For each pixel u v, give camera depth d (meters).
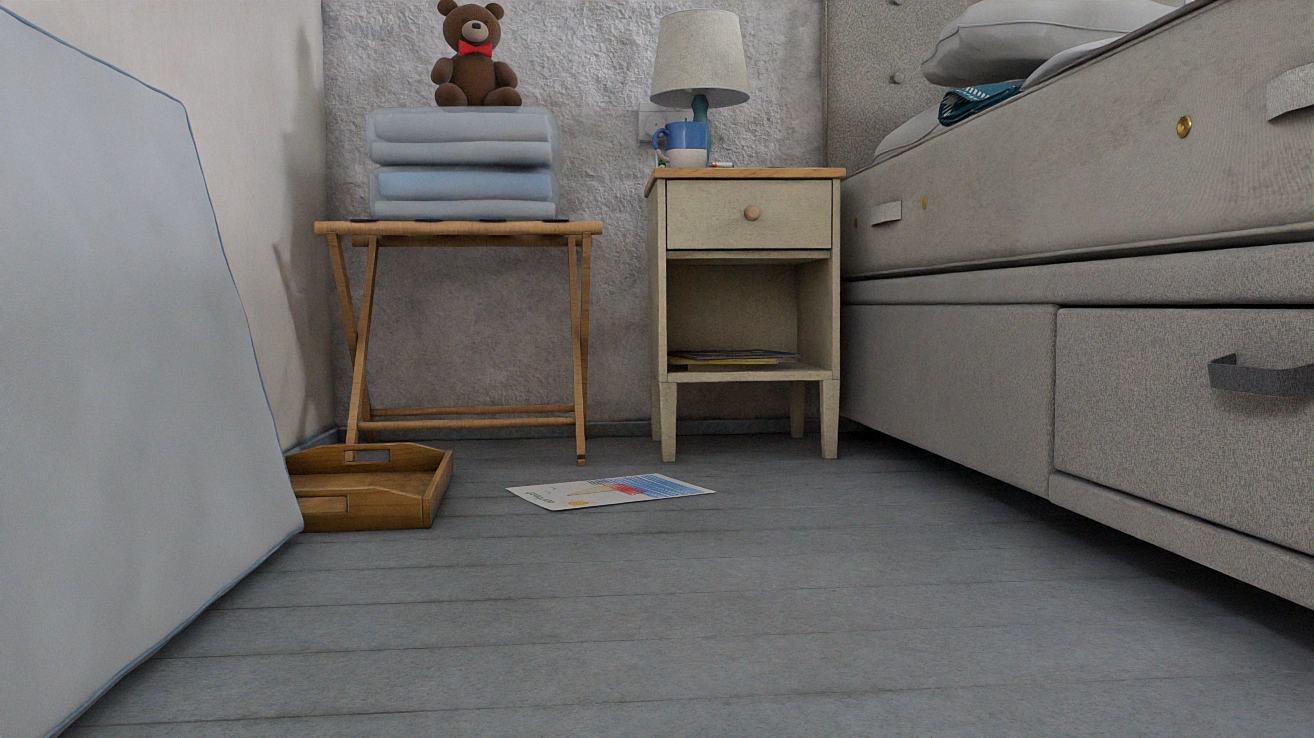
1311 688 0.786
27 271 0.802
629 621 0.970
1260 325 0.840
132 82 1.121
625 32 2.298
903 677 0.817
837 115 2.290
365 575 1.145
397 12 2.237
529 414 2.337
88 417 0.836
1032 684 0.802
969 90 1.615
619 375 2.351
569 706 0.765
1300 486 0.796
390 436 2.286
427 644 0.909
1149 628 0.934
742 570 1.151
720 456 2.019
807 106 2.347
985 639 0.908
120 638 0.811
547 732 0.718
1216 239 0.911
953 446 1.523
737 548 1.256
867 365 1.963
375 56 2.257
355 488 1.366
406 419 2.316
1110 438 1.078
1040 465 1.239
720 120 2.319
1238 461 0.870
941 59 2.037
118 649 0.803
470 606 1.023
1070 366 1.162
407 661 0.865
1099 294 1.095
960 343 1.489
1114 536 1.301
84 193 0.937
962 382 1.484
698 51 2.035
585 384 2.165
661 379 1.934
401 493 1.376
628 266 2.331
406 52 2.256
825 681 0.810
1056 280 1.190
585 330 2.058
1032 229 1.257
